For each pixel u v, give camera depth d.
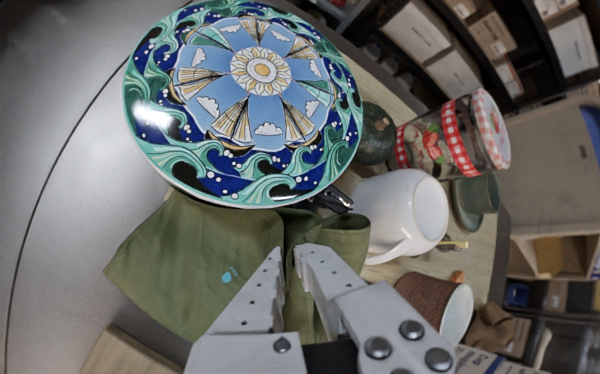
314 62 0.134
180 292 0.140
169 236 0.152
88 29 0.130
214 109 0.102
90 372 0.097
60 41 0.116
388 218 0.179
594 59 0.463
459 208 0.338
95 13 0.132
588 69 0.584
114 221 0.140
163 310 0.133
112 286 0.132
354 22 1.590
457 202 0.313
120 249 0.129
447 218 0.191
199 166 0.099
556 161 0.533
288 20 0.134
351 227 0.195
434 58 1.205
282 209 0.147
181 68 0.097
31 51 0.099
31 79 0.103
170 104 0.094
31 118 0.106
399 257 0.261
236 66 0.108
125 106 0.087
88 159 0.134
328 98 0.135
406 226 0.170
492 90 1.387
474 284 0.358
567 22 0.447
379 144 0.202
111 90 0.145
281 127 0.117
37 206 0.108
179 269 0.145
